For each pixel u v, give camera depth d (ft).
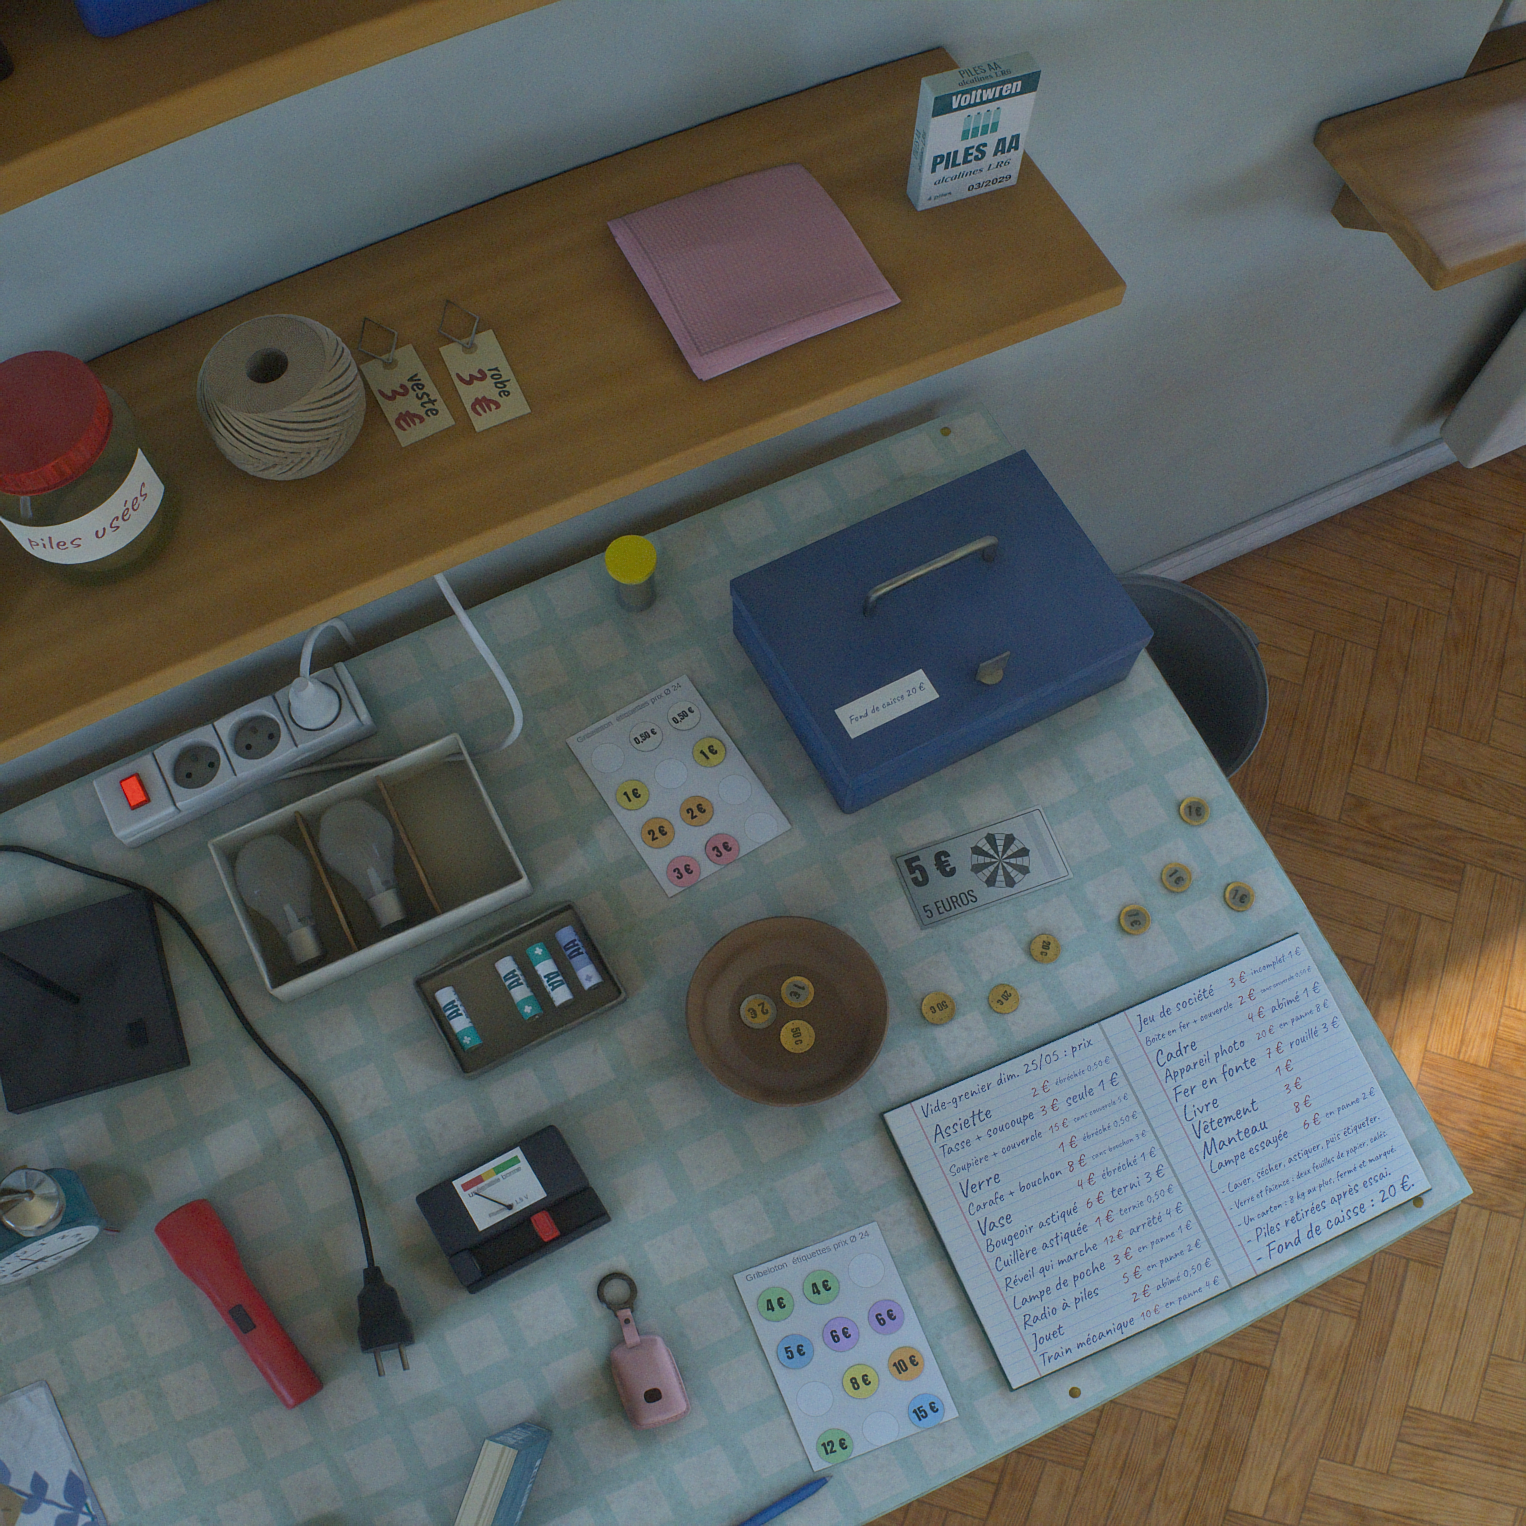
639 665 4.090
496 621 4.125
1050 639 3.820
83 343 2.724
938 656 3.799
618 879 3.899
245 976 3.797
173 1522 3.355
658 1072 3.743
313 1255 3.577
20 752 2.553
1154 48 3.350
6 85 1.546
